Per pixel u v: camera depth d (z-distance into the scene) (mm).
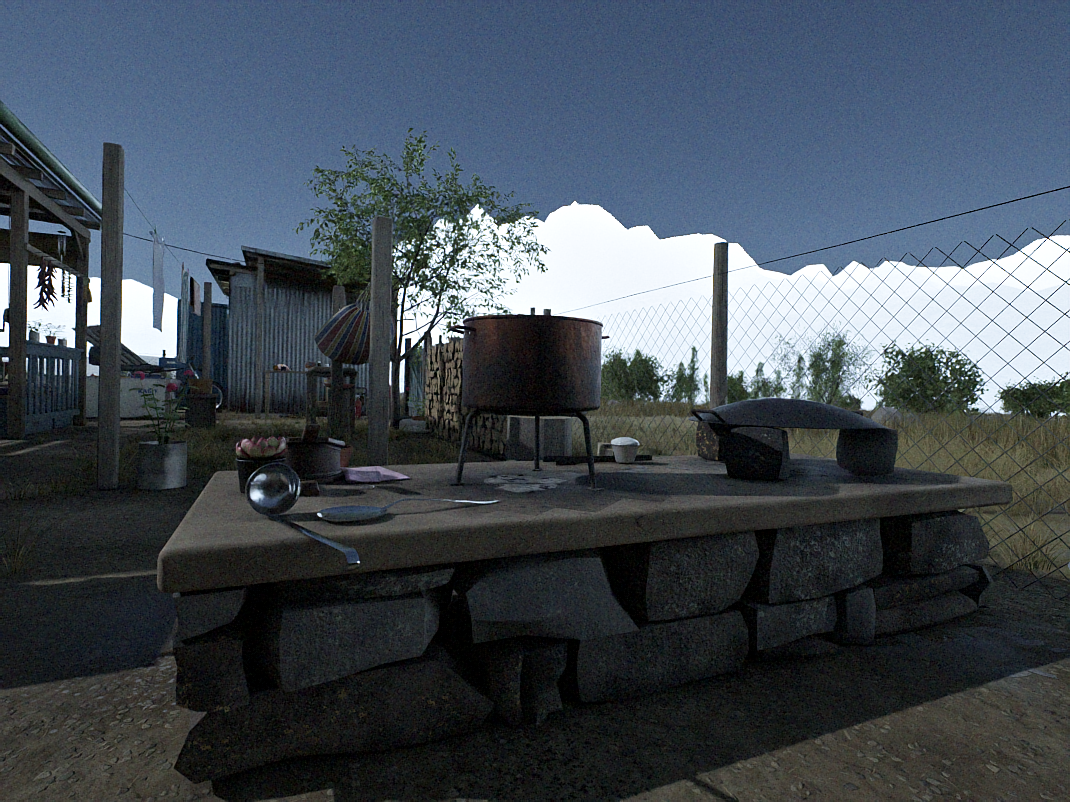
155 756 892
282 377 10876
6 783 828
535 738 957
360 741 891
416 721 925
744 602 1235
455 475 1425
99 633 1317
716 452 1836
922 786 864
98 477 2988
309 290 11058
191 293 5951
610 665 1057
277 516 935
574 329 1225
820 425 1439
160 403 8591
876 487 1394
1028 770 909
